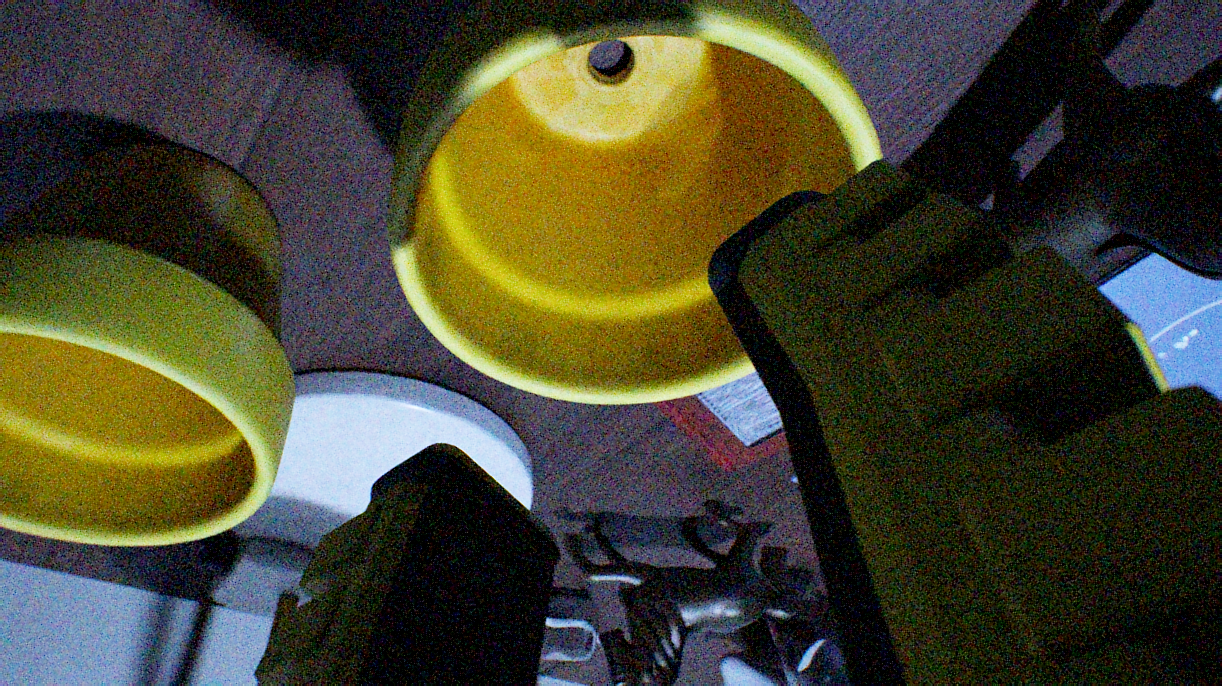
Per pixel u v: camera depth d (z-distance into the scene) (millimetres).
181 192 223
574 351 199
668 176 225
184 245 207
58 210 202
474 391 340
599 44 225
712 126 217
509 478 361
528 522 90
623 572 385
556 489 403
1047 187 209
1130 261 298
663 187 224
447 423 327
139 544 235
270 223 255
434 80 138
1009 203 220
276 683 74
